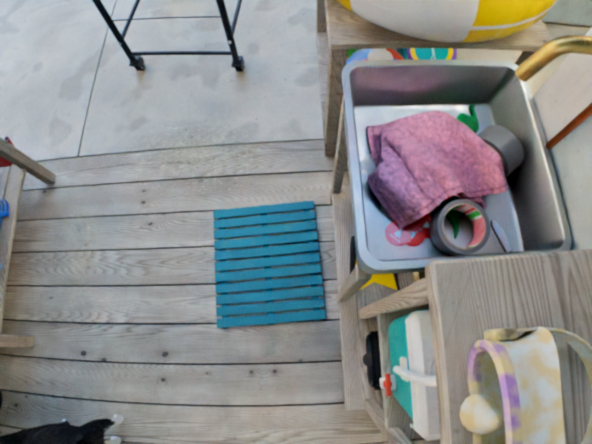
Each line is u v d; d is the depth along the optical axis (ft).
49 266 4.312
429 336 1.739
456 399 1.147
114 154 4.760
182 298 4.147
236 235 4.307
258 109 4.883
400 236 2.222
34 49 5.498
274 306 4.043
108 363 3.937
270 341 3.973
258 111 4.873
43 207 4.568
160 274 4.241
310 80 5.000
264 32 5.308
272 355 3.926
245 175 4.627
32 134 4.946
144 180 4.622
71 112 5.024
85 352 3.979
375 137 2.396
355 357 3.523
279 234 4.342
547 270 1.265
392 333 2.340
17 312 4.138
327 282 4.150
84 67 5.281
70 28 5.588
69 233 4.440
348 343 3.567
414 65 2.154
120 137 4.842
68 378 3.886
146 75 5.153
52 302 4.169
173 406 3.781
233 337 3.998
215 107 4.921
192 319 4.071
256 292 4.101
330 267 4.201
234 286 4.125
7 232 3.886
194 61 5.189
